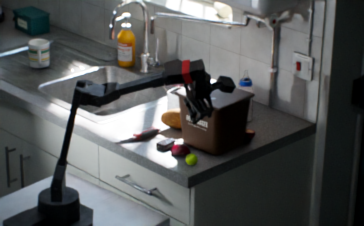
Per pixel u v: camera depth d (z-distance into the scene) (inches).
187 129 123.28
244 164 123.10
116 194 122.38
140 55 154.72
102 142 126.77
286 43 131.59
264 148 125.07
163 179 121.46
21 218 112.07
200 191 118.49
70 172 136.25
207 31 142.14
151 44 152.05
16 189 148.25
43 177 141.74
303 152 131.52
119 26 156.64
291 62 131.84
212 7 146.26
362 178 138.77
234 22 130.89
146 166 121.32
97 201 120.61
